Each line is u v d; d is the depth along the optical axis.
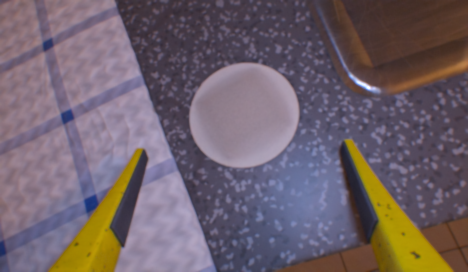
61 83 0.196
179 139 0.173
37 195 0.176
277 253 0.148
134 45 0.197
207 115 0.170
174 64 0.188
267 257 0.148
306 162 0.157
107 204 0.118
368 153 0.153
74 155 0.180
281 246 0.148
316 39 0.175
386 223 0.102
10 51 0.211
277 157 0.161
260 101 0.165
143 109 0.181
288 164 0.158
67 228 0.168
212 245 0.154
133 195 0.130
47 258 0.164
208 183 0.163
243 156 0.161
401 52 0.161
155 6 0.203
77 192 0.173
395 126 0.154
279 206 0.154
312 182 0.154
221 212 0.158
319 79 0.168
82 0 0.213
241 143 0.162
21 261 0.167
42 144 0.186
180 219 0.158
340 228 0.146
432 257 0.091
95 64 0.196
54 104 0.193
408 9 0.167
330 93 0.165
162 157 0.170
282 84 0.169
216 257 0.152
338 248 0.143
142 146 0.174
